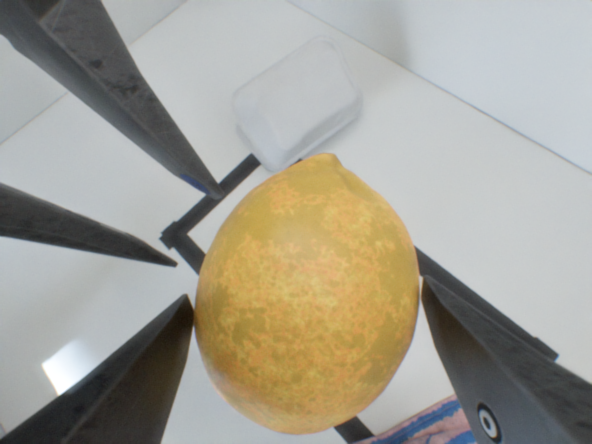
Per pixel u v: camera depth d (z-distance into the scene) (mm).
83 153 549
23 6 66
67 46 72
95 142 554
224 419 382
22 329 451
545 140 446
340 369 81
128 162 531
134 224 489
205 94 563
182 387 400
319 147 498
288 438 368
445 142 476
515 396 63
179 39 619
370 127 500
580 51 343
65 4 71
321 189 91
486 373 71
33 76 550
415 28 465
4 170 556
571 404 56
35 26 72
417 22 456
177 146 88
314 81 416
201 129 537
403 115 500
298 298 79
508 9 363
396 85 522
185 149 89
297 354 80
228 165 506
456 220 433
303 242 82
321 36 439
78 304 454
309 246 81
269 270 81
